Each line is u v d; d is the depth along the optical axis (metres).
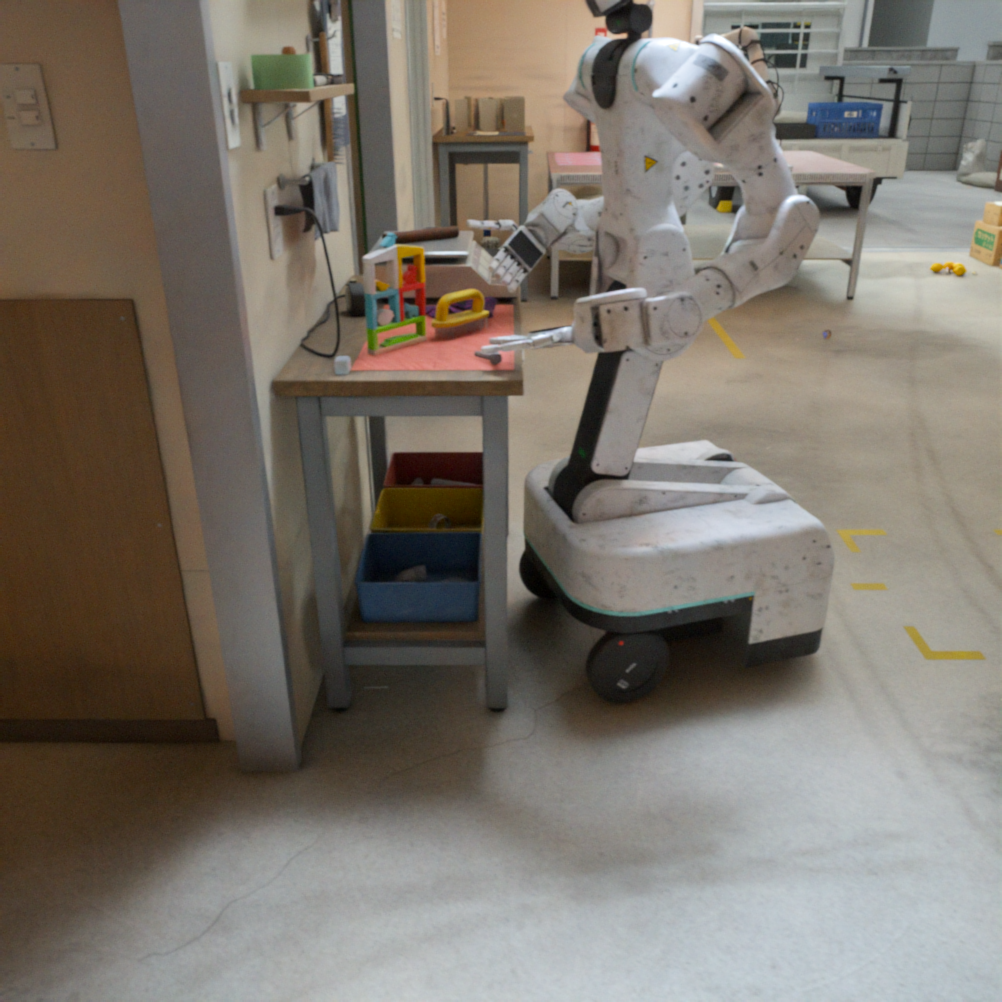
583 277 5.972
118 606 1.759
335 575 1.844
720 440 3.396
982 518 2.808
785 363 4.254
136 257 1.491
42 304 1.516
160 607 1.759
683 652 2.181
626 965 1.427
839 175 5.047
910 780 1.789
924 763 1.832
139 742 1.898
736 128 1.506
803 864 1.604
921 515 2.829
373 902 1.537
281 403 1.729
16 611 1.767
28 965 1.433
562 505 2.034
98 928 1.493
